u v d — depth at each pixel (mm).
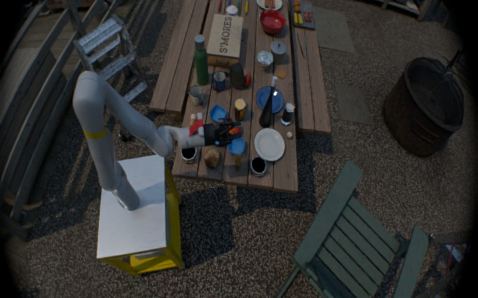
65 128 2222
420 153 2282
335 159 2251
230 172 1278
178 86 1952
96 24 2997
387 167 2248
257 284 1722
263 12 1845
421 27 3583
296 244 1870
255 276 1747
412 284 1223
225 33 1655
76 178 1996
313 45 2311
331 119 2472
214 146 1346
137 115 756
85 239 1771
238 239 1862
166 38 2901
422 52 3229
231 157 1320
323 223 1370
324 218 1384
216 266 1762
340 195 1457
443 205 2090
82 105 592
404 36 3362
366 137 2397
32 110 1731
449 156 2372
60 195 1913
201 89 1448
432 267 1812
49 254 1685
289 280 1595
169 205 1721
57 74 1996
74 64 2639
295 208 2006
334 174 2177
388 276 1779
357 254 1516
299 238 1893
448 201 2112
